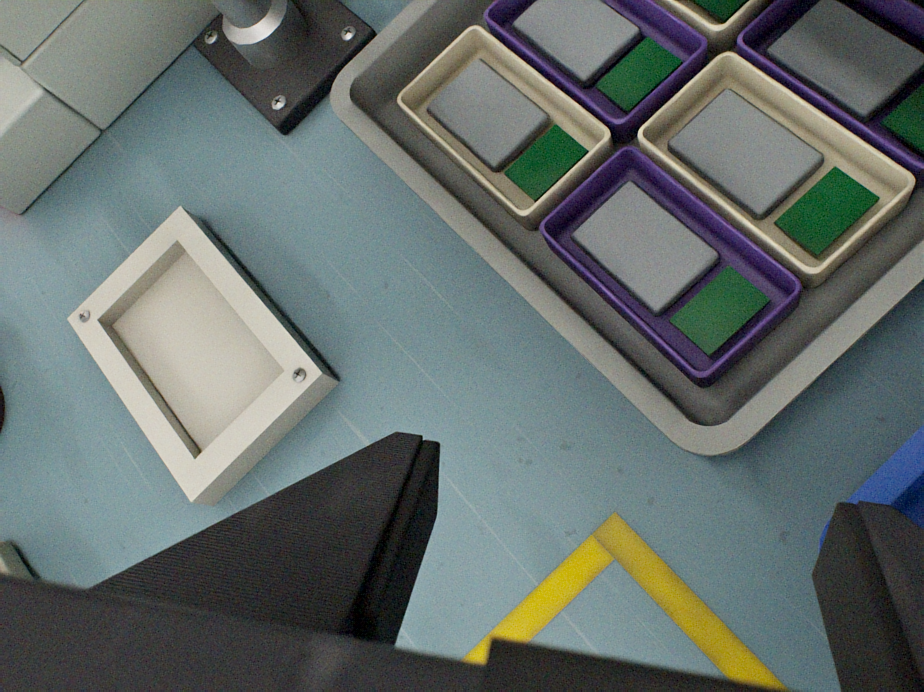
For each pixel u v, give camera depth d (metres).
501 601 0.308
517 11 0.374
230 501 0.357
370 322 0.360
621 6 0.359
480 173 0.358
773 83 0.310
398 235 0.369
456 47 0.365
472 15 0.379
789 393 0.269
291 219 0.390
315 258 0.379
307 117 0.405
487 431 0.329
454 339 0.345
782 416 0.296
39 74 0.401
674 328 0.311
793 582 0.279
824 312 0.297
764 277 0.306
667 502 0.300
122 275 0.392
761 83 0.317
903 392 0.286
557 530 0.309
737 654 0.278
